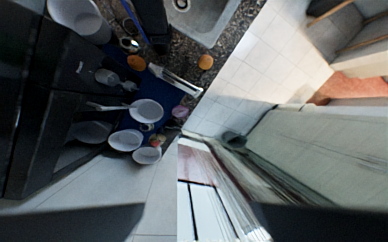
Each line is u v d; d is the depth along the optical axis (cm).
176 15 44.0
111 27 30.3
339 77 150.3
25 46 11.2
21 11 10.3
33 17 10.6
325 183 69.7
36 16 10.6
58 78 13.0
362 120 70.3
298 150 91.9
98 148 34.0
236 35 35.8
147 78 36.3
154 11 15.6
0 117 13.2
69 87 14.8
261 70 129.4
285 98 149.4
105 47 31.5
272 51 123.2
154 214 27.5
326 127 84.1
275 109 149.3
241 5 33.1
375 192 54.4
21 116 13.9
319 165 76.4
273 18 111.1
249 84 133.6
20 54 11.4
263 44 118.9
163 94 39.1
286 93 146.6
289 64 132.1
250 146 138.7
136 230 23.0
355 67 133.5
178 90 39.3
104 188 29.1
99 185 29.4
